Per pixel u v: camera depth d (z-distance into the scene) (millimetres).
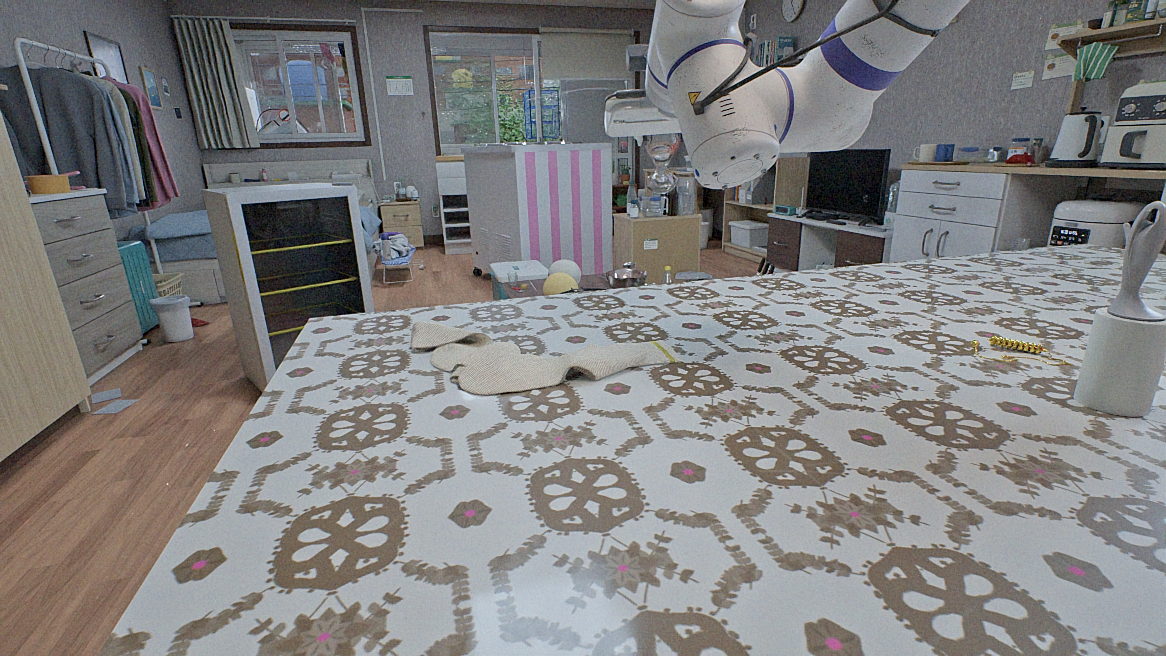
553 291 2314
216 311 3772
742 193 4945
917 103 3488
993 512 441
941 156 2877
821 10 4195
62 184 2536
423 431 592
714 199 6040
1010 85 2936
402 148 5884
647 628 344
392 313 1026
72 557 1473
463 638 340
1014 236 2647
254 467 533
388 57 5609
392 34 5561
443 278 4558
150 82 4483
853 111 667
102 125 2901
